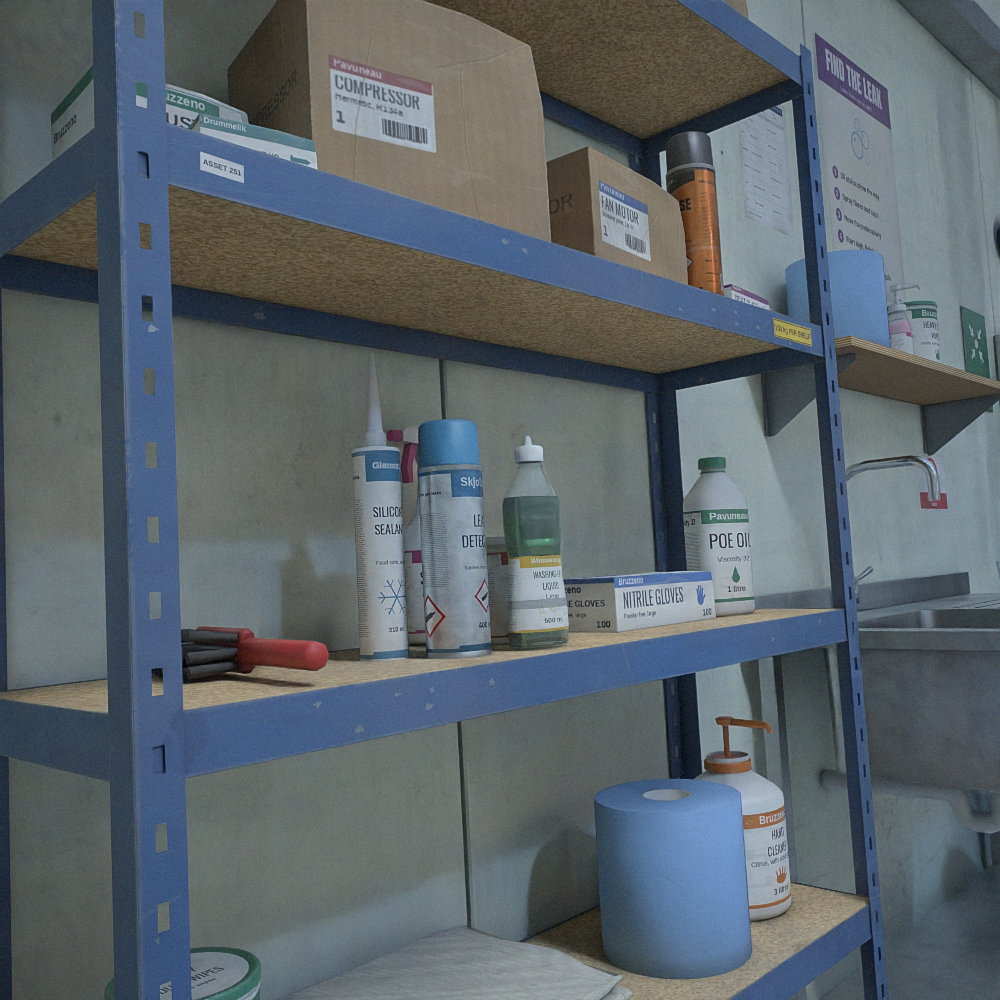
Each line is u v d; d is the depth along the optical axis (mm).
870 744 1669
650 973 1179
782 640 1270
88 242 894
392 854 1185
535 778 1378
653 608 1254
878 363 1947
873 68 2554
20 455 915
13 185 934
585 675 976
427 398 1297
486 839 1299
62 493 940
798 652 1966
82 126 879
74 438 953
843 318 1886
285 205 766
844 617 1407
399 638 984
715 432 1815
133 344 662
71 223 846
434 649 967
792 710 1926
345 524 1180
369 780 1171
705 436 1788
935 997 1813
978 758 1549
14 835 881
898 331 2100
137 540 651
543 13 1300
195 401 1051
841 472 1439
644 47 1400
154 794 643
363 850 1155
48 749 735
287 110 944
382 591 980
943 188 2863
